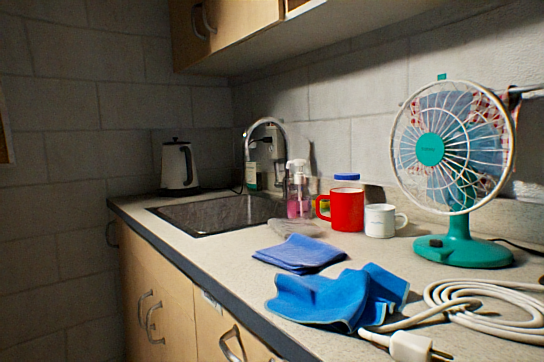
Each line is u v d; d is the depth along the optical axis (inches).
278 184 50.29
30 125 52.35
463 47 32.03
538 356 15.09
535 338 15.69
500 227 29.59
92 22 55.51
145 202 52.31
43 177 53.73
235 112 68.54
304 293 19.05
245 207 54.47
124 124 59.16
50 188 54.33
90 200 57.41
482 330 16.16
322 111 47.99
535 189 28.75
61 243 55.75
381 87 39.67
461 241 25.19
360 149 43.06
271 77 57.22
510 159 20.25
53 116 53.74
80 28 54.79
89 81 55.99
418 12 34.51
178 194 55.56
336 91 45.46
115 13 57.11
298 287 19.34
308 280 20.57
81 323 58.51
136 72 59.50
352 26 37.89
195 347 30.64
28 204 53.05
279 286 19.96
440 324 16.88
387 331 16.15
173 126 63.59
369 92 41.11
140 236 44.15
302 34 40.07
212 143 67.95
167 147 55.98
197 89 65.44
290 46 45.28
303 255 25.64
